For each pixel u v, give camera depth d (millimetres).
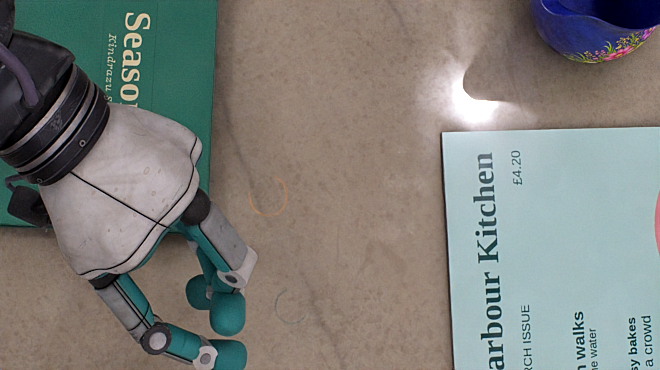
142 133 490
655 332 740
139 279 722
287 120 747
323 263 734
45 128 459
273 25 756
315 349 725
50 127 460
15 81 449
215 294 550
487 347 729
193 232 505
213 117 743
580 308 739
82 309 716
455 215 741
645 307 743
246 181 738
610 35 674
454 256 737
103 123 483
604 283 743
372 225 741
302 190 741
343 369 725
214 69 744
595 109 767
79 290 718
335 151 746
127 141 482
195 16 729
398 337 731
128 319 530
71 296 717
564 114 764
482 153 749
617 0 768
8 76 446
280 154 743
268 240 734
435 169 750
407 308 734
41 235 721
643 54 776
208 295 558
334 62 756
